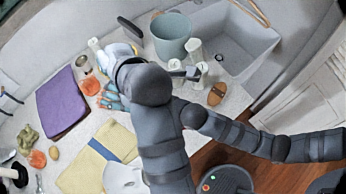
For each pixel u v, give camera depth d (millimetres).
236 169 1113
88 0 568
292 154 311
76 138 571
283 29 788
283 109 975
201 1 900
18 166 481
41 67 630
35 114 617
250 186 1045
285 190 1156
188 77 277
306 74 665
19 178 442
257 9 454
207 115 397
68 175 506
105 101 416
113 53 307
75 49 713
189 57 694
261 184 1222
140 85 197
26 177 481
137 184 487
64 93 602
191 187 200
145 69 204
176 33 695
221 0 928
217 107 601
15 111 627
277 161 344
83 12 597
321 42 555
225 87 587
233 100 609
